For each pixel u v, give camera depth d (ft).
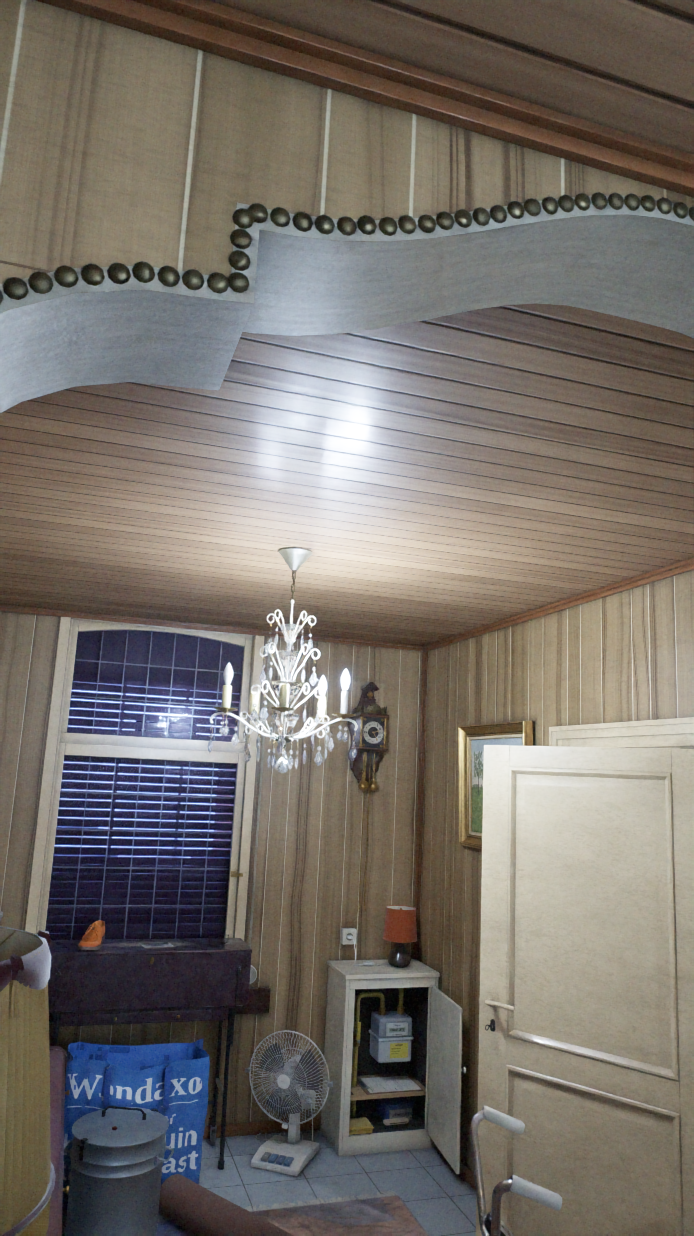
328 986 15.326
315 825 15.854
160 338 3.114
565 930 9.927
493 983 10.362
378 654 16.818
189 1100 12.512
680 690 9.765
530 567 10.441
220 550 10.350
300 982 15.293
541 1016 9.927
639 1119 9.060
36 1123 4.549
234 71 3.031
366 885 15.966
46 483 8.150
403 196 3.167
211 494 8.238
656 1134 8.923
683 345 5.049
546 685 12.579
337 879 15.814
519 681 13.364
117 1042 14.201
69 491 8.359
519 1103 9.919
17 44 2.793
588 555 9.767
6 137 2.728
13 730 14.505
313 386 5.823
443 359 5.359
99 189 2.797
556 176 3.412
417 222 3.164
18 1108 4.406
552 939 10.007
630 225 3.578
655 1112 8.949
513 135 3.325
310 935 15.488
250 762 15.634
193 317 2.973
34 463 7.613
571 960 9.820
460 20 2.958
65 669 14.933
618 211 3.481
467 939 14.142
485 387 5.713
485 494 7.853
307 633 16.258
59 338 2.957
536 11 2.909
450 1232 11.770
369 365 5.485
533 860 10.332
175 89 2.945
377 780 16.377
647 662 10.388
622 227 3.586
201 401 6.149
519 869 10.445
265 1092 14.796
